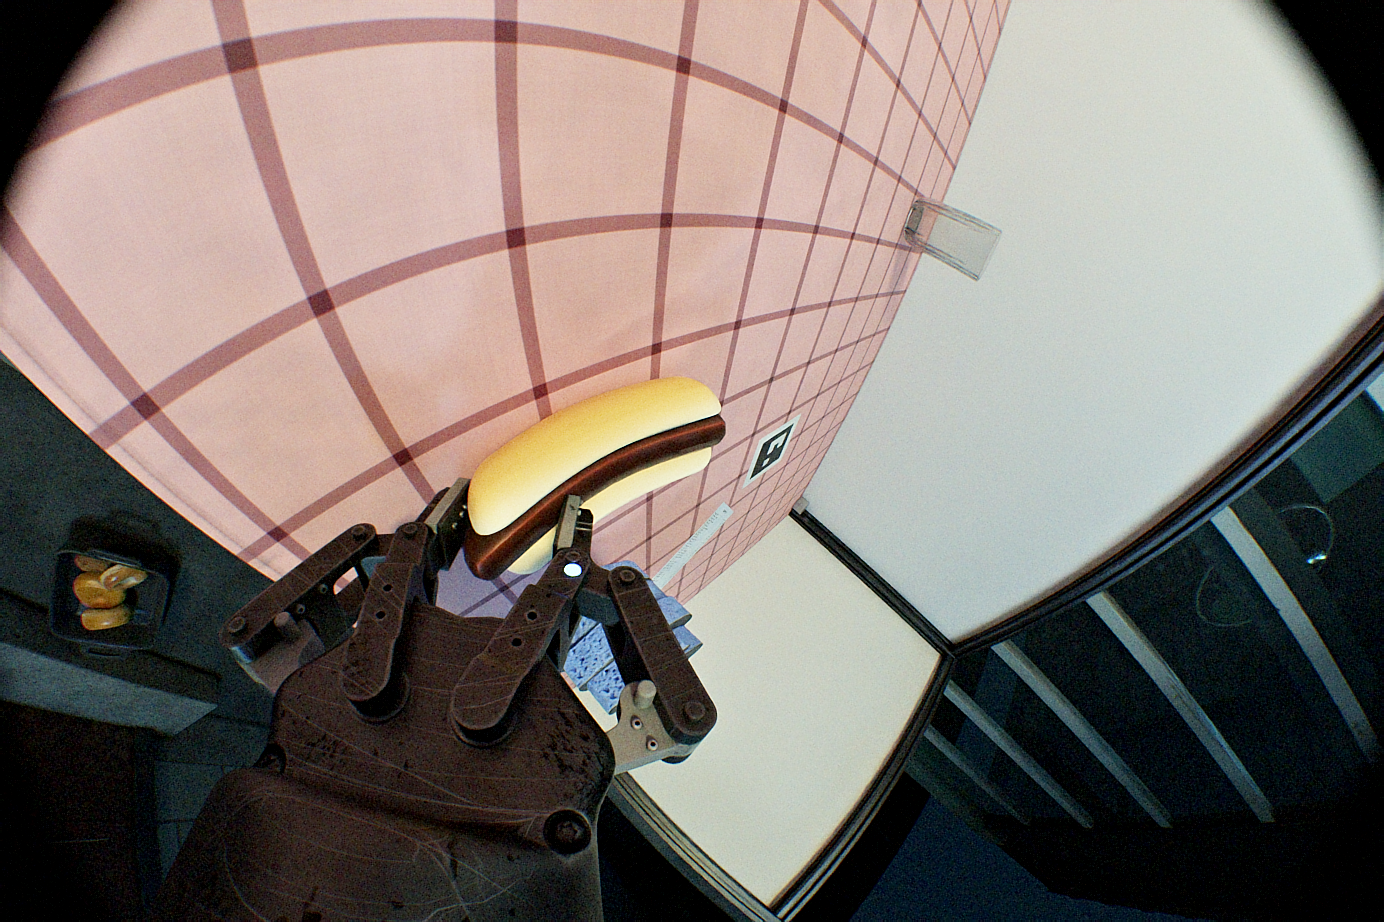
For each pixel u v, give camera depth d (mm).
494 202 76
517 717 56
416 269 73
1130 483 245
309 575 56
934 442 500
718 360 221
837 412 550
